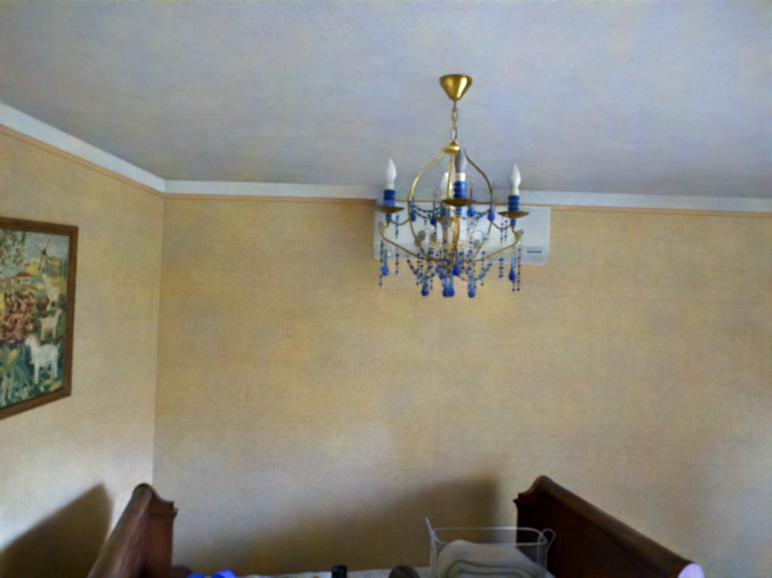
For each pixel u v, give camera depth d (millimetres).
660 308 3558
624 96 1949
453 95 1850
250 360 3682
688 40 1521
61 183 2663
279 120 2376
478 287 3617
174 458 3696
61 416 2728
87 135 2703
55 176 2617
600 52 1621
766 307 3526
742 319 3532
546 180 3304
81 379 2883
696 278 3550
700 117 2121
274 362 3674
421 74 1837
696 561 3522
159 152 2990
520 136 2467
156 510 2934
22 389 2435
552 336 3589
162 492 3697
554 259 3596
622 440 3557
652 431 3549
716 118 2123
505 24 1484
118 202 3172
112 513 3220
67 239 2685
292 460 3658
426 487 3613
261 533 3660
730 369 3531
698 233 3554
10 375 2356
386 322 3642
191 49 1708
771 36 1472
